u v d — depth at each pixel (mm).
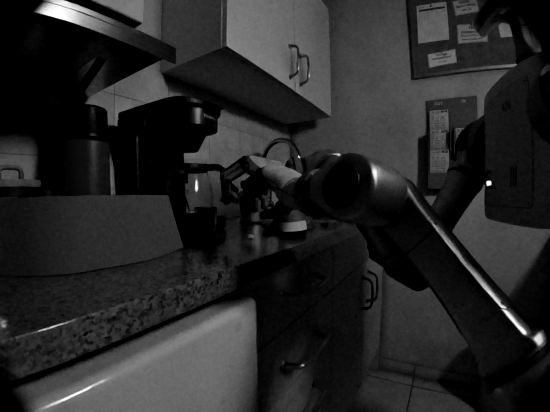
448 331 1331
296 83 1129
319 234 621
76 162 533
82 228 303
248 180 465
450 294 264
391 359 1491
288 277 546
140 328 231
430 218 295
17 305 199
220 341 320
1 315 176
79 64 511
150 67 877
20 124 570
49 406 164
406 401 1235
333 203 295
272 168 425
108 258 330
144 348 247
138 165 702
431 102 1296
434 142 1284
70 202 292
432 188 1287
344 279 873
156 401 243
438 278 275
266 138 1480
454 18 1184
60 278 282
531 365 194
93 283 268
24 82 547
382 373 1474
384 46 1387
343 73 1515
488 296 236
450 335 1327
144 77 853
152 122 689
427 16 1246
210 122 684
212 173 1140
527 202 397
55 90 617
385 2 1357
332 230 692
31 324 169
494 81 1146
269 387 496
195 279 287
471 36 1156
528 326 221
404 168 1394
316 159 583
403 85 1360
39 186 488
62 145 660
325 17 1402
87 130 537
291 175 398
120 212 335
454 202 654
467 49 1175
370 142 1472
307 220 795
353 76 1488
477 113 1200
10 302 204
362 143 1494
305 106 1310
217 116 741
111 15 405
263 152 1315
